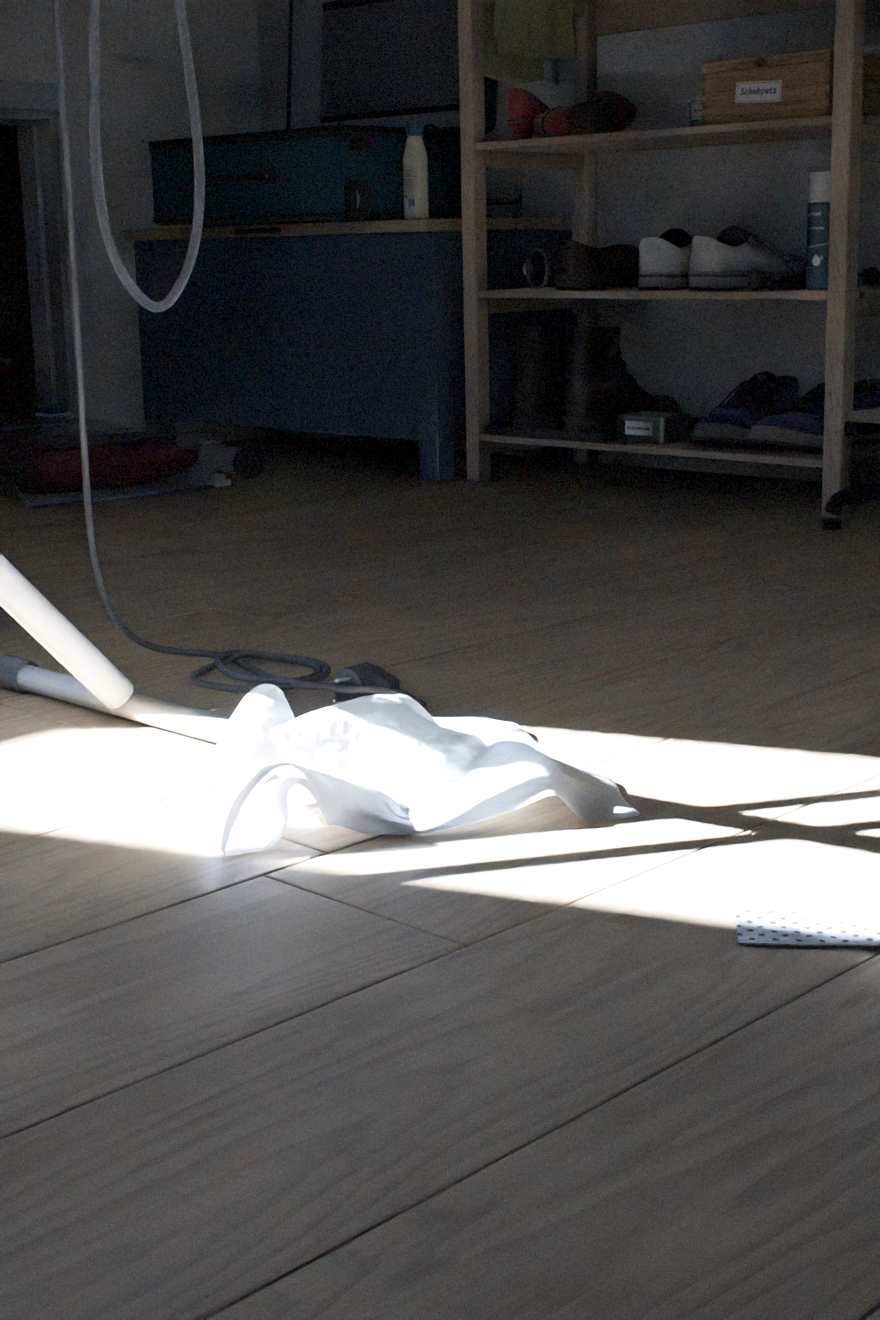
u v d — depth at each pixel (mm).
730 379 3218
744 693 1679
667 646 1881
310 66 3763
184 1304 724
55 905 1172
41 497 3149
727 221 3162
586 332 3040
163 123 3777
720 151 3146
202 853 1267
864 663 1786
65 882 1215
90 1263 755
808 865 1215
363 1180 818
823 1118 866
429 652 1879
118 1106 894
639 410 3144
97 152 1852
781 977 1032
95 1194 811
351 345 3349
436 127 3325
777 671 1762
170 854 1266
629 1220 779
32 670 1719
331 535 2661
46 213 3649
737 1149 838
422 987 1029
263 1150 847
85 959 1081
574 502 2943
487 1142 850
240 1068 933
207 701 1695
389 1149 845
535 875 1208
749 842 1264
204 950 1091
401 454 3682
